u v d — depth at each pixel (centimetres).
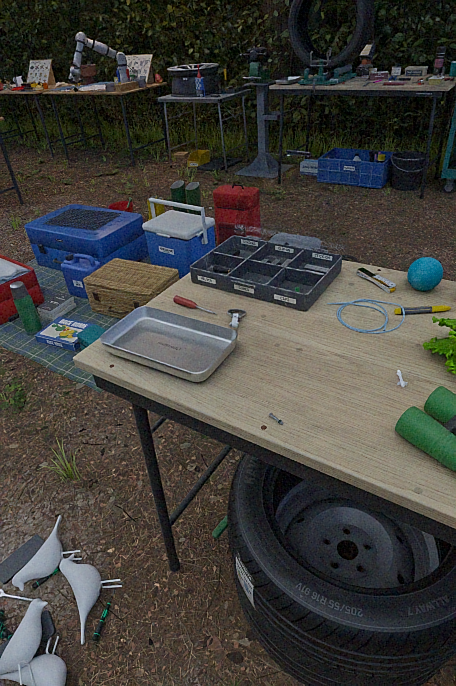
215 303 98.3
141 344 86.0
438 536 58.4
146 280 240.1
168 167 497.2
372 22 338.4
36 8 611.5
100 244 272.4
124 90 464.2
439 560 111.5
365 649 80.9
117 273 249.1
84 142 615.9
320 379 76.0
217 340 85.3
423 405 69.4
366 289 98.5
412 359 78.4
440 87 312.6
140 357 79.5
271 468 112.2
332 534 123.2
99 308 252.7
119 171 498.8
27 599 129.1
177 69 428.7
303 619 84.1
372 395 72.0
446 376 74.3
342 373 76.8
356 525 124.6
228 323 91.6
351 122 514.8
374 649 80.4
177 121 582.9
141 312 92.8
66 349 229.4
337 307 93.5
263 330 88.7
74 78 463.8
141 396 80.6
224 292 101.9
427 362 77.5
